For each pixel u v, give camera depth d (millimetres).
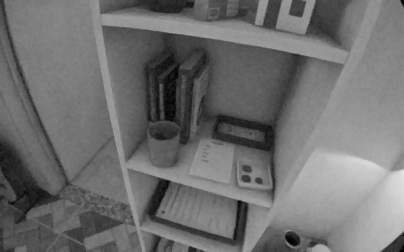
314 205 842
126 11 340
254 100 635
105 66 366
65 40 1328
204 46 581
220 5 312
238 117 686
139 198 670
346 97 557
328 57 259
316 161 711
